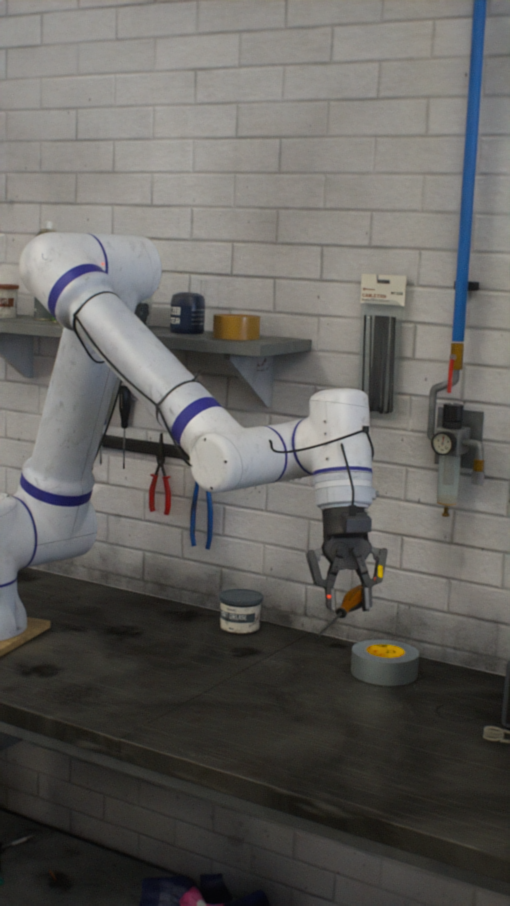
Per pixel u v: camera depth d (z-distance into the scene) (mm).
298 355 2555
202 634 2554
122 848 3022
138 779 2961
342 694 2244
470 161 2239
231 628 2560
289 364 2570
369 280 2421
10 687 2214
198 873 2902
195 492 2718
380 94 2374
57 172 2829
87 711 2117
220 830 2848
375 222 2419
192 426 1946
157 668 2342
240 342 2386
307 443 1960
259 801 1872
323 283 2500
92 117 2753
